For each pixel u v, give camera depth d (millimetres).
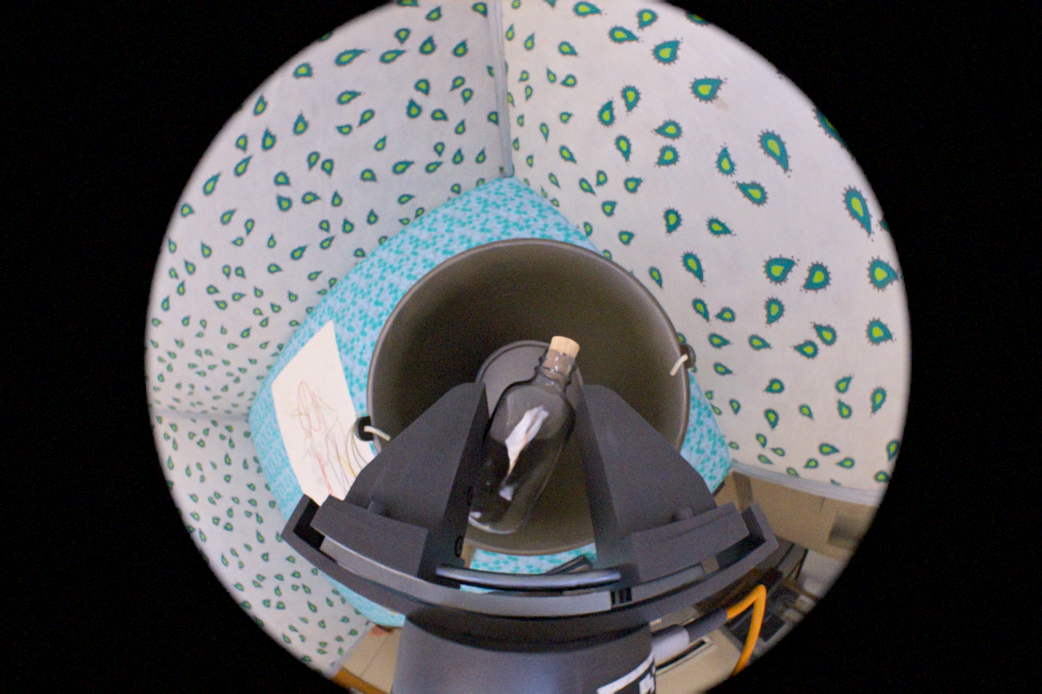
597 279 210
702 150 121
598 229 414
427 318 217
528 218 477
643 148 187
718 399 360
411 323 204
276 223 185
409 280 453
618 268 195
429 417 79
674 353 184
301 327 441
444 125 273
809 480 118
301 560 245
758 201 107
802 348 133
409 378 221
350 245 402
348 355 425
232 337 216
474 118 289
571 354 107
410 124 228
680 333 387
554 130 273
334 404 404
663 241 290
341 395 408
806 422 140
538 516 193
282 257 256
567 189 394
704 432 389
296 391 408
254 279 214
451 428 75
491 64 154
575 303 263
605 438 70
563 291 251
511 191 497
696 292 291
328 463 377
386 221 425
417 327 212
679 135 128
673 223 247
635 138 181
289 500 341
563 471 281
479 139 356
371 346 428
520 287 255
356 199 310
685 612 400
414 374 229
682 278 303
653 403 206
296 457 374
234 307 188
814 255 71
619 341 253
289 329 413
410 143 273
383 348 187
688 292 308
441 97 199
